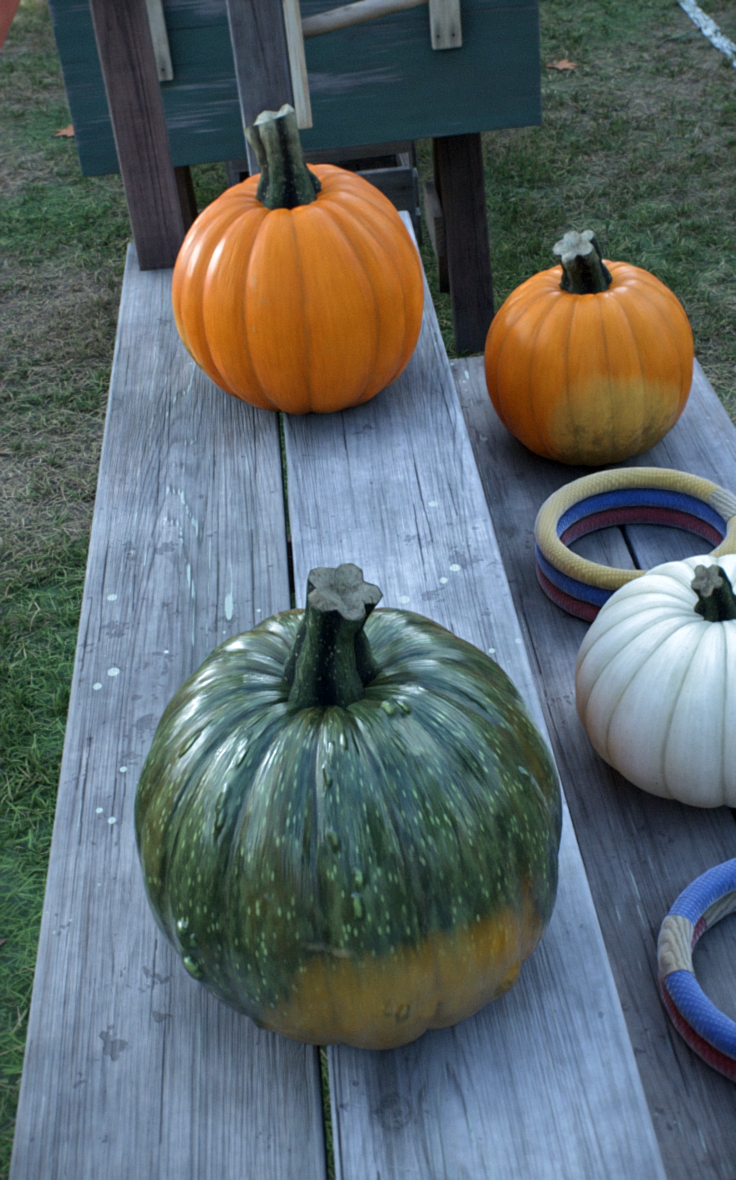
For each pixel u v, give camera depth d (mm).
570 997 732
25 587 2180
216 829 636
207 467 1169
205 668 694
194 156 2234
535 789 669
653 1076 895
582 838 1056
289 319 1120
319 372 1143
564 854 808
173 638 994
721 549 1227
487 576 1020
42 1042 737
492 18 2158
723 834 1047
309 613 639
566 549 1248
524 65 2198
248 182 1191
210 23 2132
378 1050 716
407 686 657
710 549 1323
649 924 988
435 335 1317
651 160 3310
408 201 2999
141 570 1062
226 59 2161
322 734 638
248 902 630
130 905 805
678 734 995
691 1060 901
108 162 2229
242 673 676
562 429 1378
